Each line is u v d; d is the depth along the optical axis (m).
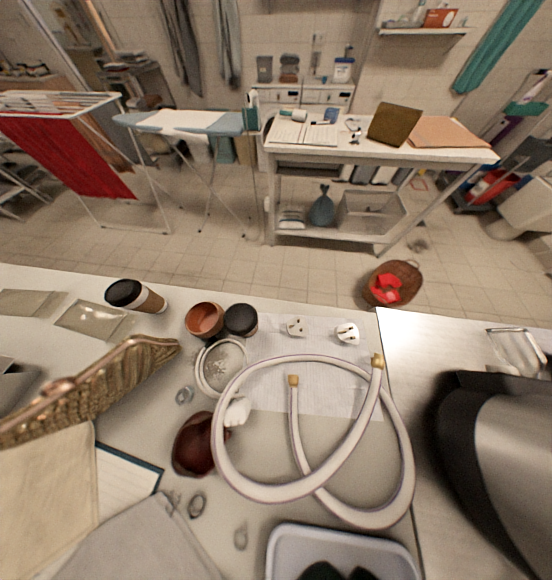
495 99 1.747
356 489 0.226
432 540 0.204
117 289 0.273
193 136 0.931
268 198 1.161
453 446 0.220
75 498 0.222
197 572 0.194
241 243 1.671
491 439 0.191
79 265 1.555
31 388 0.292
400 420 0.250
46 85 1.937
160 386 0.291
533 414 0.180
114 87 3.674
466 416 0.223
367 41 1.402
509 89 1.676
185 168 2.462
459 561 0.196
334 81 1.562
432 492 0.224
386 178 2.072
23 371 0.306
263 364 0.277
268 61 1.482
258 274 1.476
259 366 0.274
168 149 2.144
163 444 0.252
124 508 0.218
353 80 1.691
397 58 1.426
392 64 1.457
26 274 0.419
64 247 1.675
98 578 0.177
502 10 1.169
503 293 1.349
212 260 1.564
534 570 0.156
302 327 0.321
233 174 2.356
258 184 2.216
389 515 0.205
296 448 0.236
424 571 0.193
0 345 0.331
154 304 0.322
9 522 0.212
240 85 1.905
